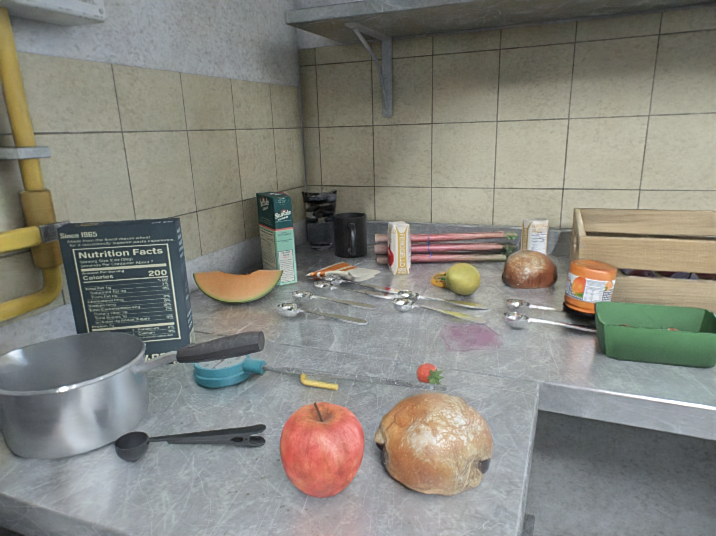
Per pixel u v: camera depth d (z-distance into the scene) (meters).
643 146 1.065
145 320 0.661
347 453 0.403
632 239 0.782
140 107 0.842
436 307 0.863
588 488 1.307
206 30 0.979
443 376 0.626
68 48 0.722
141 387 0.540
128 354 0.597
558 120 1.112
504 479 0.443
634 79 1.041
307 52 1.285
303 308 0.878
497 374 0.628
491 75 1.139
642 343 0.634
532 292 0.924
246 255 1.153
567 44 1.069
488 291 0.937
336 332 0.770
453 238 1.135
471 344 0.713
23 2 0.591
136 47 0.830
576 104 1.091
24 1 0.591
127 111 0.818
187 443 0.489
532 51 1.096
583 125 1.096
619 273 0.988
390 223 1.054
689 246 0.758
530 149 1.148
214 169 1.025
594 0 0.900
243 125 1.103
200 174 0.987
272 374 0.644
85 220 0.762
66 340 0.589
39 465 0.483
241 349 0.506
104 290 0.643
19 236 0.604
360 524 0.398
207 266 1.031
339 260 1.189
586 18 1.048
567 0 0.891
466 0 0.877
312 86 1.303
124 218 0.828
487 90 1.150
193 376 0.646
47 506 0.430
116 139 0.803
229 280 0.909
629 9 0.987
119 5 0.795
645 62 1.027
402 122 1.240
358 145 1.297
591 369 0.633
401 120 1.240
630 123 1.063
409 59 1.196
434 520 0.399
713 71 0.991
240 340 0.508
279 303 0.907
